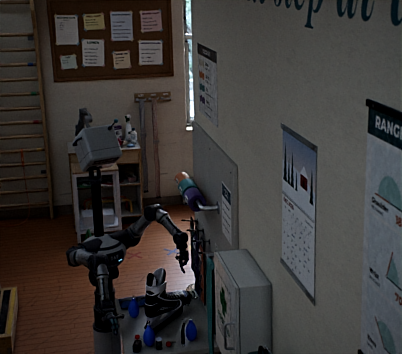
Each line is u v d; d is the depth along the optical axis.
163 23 7.410
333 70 1.815
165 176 7.856
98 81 7.445
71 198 7.715
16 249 6.822
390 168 1.535
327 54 1.848
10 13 7.112
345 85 1.747
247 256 2.773
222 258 2.759
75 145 3.753
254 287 2.517
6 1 6.980
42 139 7.490
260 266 2.669
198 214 3.765
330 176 1.890
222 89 3.065
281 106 2.261
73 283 6.055
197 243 3.625
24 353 5.004
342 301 1.880
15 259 6.591
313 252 2.060
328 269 1.961
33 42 7.222
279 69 2.254
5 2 6.979
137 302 3.836
